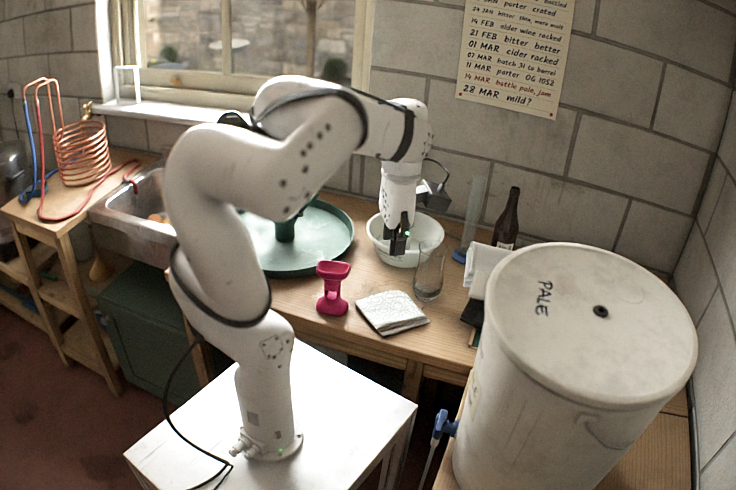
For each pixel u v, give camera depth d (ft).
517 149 4.742
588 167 4.555
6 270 6.554
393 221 3.177
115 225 5.139
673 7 3.360
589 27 3.824
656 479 2.765
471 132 4.824
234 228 1.931
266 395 2.538
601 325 2.133
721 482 2.334
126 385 6.796
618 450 2.060
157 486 2.592
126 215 5.126
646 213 4.546
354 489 2.866
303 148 1.710
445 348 3.827
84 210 5.188
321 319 4.022
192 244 1.847
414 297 4.303
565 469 2.126
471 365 3.691
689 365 1.898
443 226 5.246
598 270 2.484
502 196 5.073
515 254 2.541
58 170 5.633
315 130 1.744
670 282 4.773
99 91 6.180
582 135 4.411
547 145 4.603
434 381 6.511
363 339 3.912
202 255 1.869
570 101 4.281
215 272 1.925
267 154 1.661
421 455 6.264
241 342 2.347
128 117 6.246
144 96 6.321
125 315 5.561
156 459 2.750
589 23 3.803
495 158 4.879
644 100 3.973
